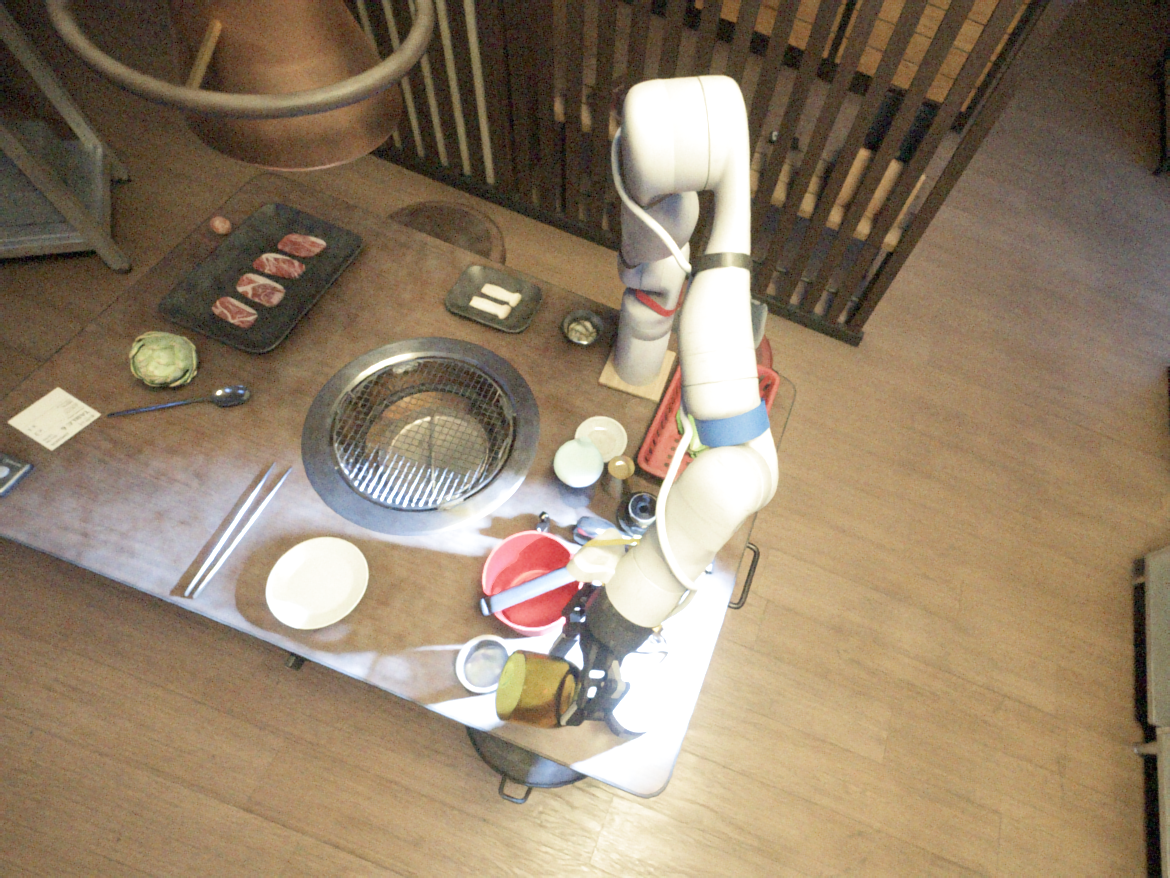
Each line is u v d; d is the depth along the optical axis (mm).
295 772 1464
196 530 983
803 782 1633
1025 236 2774
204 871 1362
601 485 1130
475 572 1025
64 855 1341
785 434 2104
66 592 1554
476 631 985
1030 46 1396
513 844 1471
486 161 2237
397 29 1929
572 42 1740
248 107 457
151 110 2277
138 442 1029
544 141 2044
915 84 1534
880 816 1628
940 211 2755
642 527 1083
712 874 1509
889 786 1664
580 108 1909
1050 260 2728
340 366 1150
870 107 1614
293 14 485
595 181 2107
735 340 561
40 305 1876
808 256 2063
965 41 2722
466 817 1479
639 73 1748
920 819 1640
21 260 1931
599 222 2251
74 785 1393
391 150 2303
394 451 1214
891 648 1833
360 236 1263
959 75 1487
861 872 1563
